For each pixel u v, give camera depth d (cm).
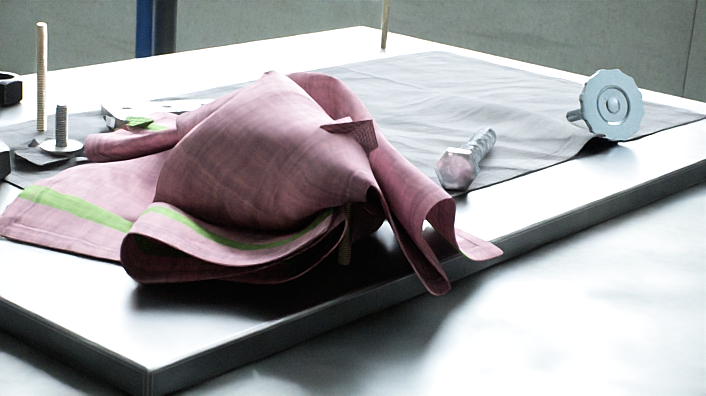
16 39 331.7
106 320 41.4
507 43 238.2
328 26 264.7
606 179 60.5
